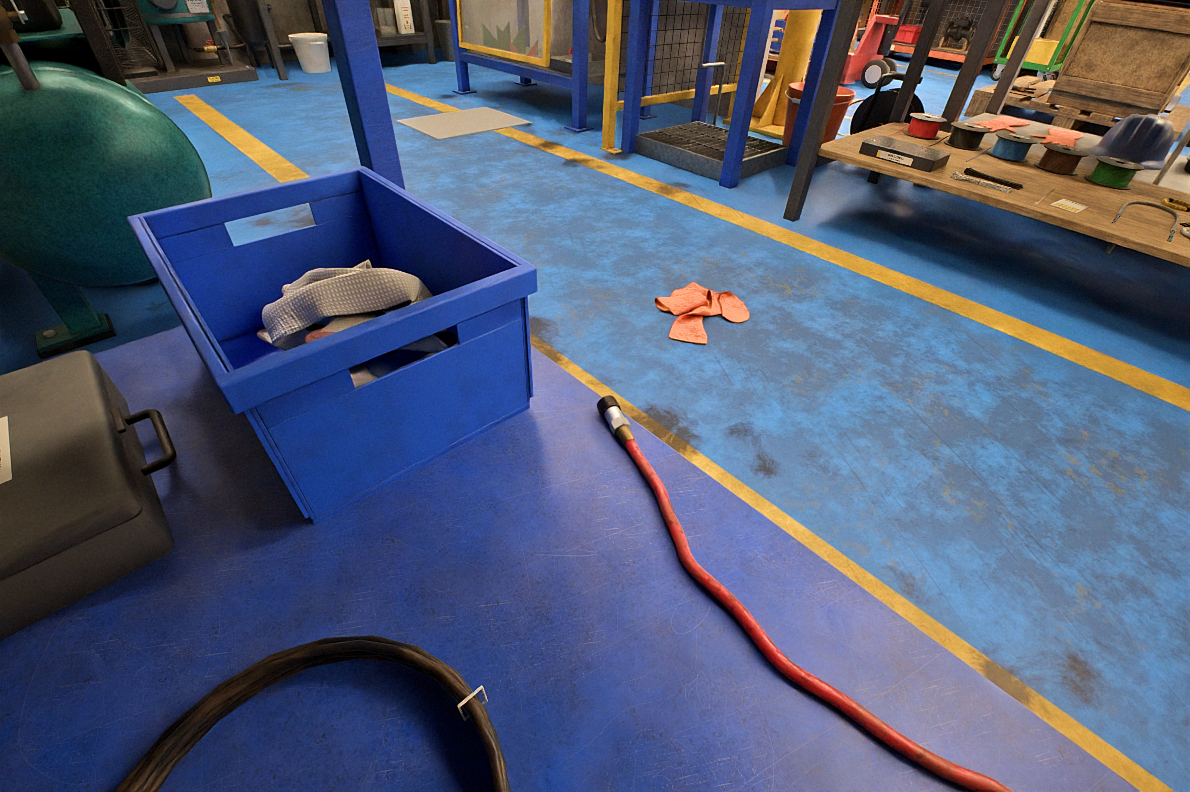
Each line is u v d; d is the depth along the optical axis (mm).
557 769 371
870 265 1420
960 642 632
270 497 542
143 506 455
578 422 646
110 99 803
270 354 707
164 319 1098
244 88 2860
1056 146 1455
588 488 568
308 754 370
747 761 379
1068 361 1109
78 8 776
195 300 675
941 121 1613
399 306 630
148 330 1066
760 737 391
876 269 1403
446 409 559
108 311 1115
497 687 411
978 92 2935
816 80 1868
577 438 625
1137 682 598
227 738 375
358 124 773
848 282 1339
